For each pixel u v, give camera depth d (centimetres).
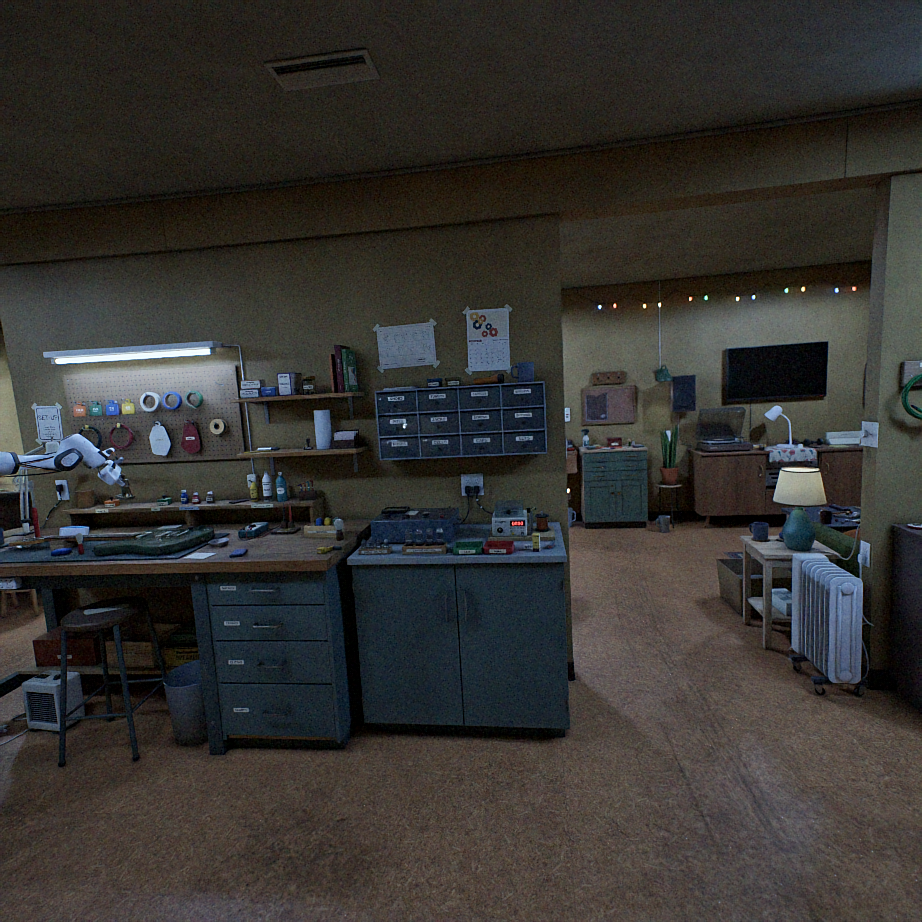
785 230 406.0
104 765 238.0
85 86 180.8
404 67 177.6
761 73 195.2
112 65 170.6
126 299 286.6
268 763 231.3
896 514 250.4
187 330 284.4
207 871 180.9
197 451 290.5
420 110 204.1
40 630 391.8
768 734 232.3
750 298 557.2
